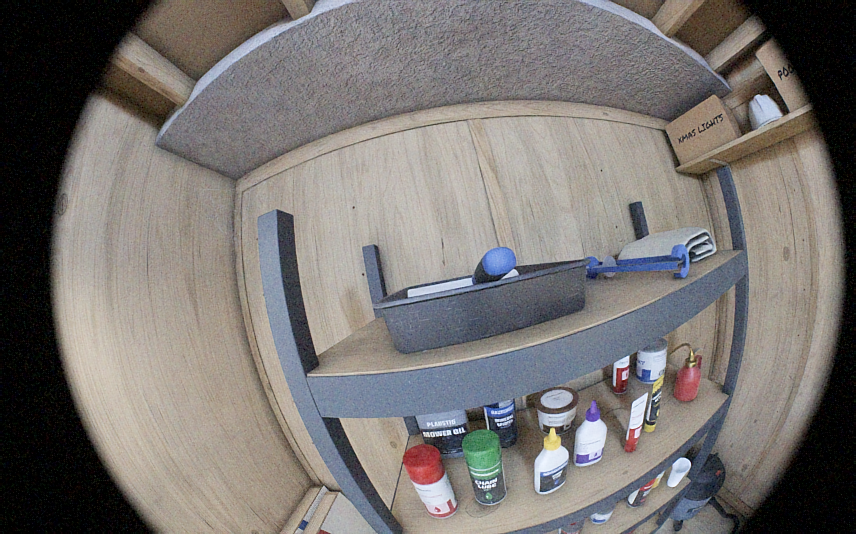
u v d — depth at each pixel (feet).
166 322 0.899
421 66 1.413
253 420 1.588
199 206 1.439
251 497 0.887
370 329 1.379
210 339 1.416
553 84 1.727
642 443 0.886
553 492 0.843
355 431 1.968
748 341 1.201
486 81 1.700
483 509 0.851
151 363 0.602
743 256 0.646
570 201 2.014
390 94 1.690
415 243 2.012
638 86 1.476
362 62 1.217
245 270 2.018
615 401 1.501
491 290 0.801
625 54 1.065
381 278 1.904
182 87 0.515
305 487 1.734
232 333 1.763
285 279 0.682
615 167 2.021
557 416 1.384
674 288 0.676
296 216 2.027
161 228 0.923
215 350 1.443
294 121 1.599
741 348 0.631
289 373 0.654
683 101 1.420
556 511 0.684
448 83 1.683
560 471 0.860
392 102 1.812
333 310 2.002
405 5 0.778
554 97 1.953
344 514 1.524
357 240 2.016
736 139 0.788
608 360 0.645
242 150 1.600
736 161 1.163
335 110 1.682
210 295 1.547
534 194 2.017
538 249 2.004
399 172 2.029
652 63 1.036
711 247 0.914
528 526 0.637
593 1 0.635
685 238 0.964
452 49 1.263
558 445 0.886
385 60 1.262
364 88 1.520
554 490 0.850
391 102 1.808
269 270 0.663
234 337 1.778
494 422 1.443
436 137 2.036
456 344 0.820
